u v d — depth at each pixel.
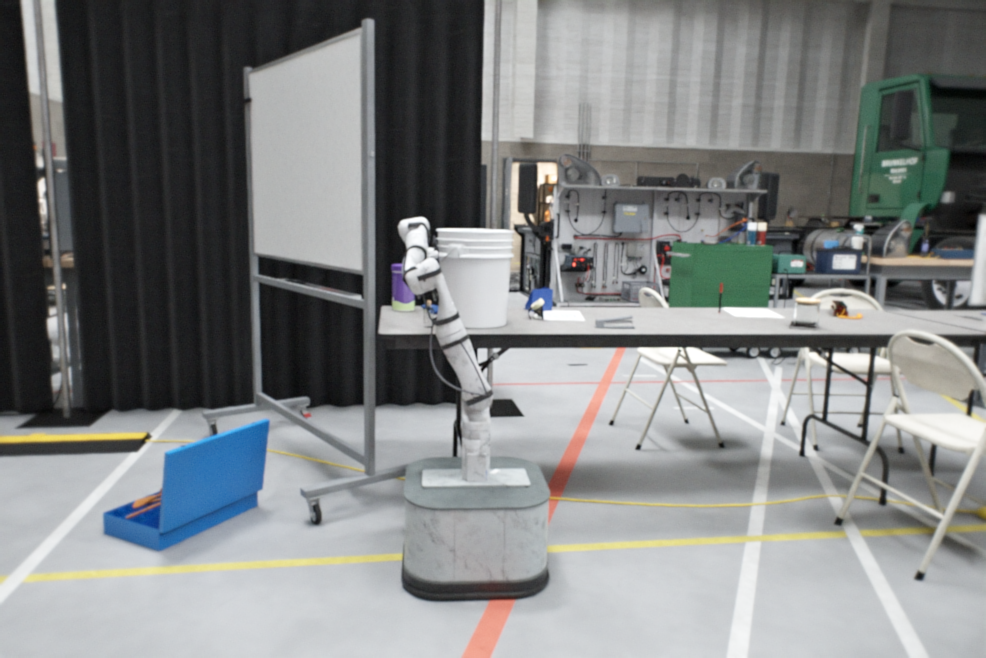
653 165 14.672
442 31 4.074
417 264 2.278
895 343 2.727
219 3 3.890
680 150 14.712
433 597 2.251
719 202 8.083
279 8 3.936
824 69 15.056
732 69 14.773
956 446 2.469
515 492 2.349
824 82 15.094
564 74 14.216
